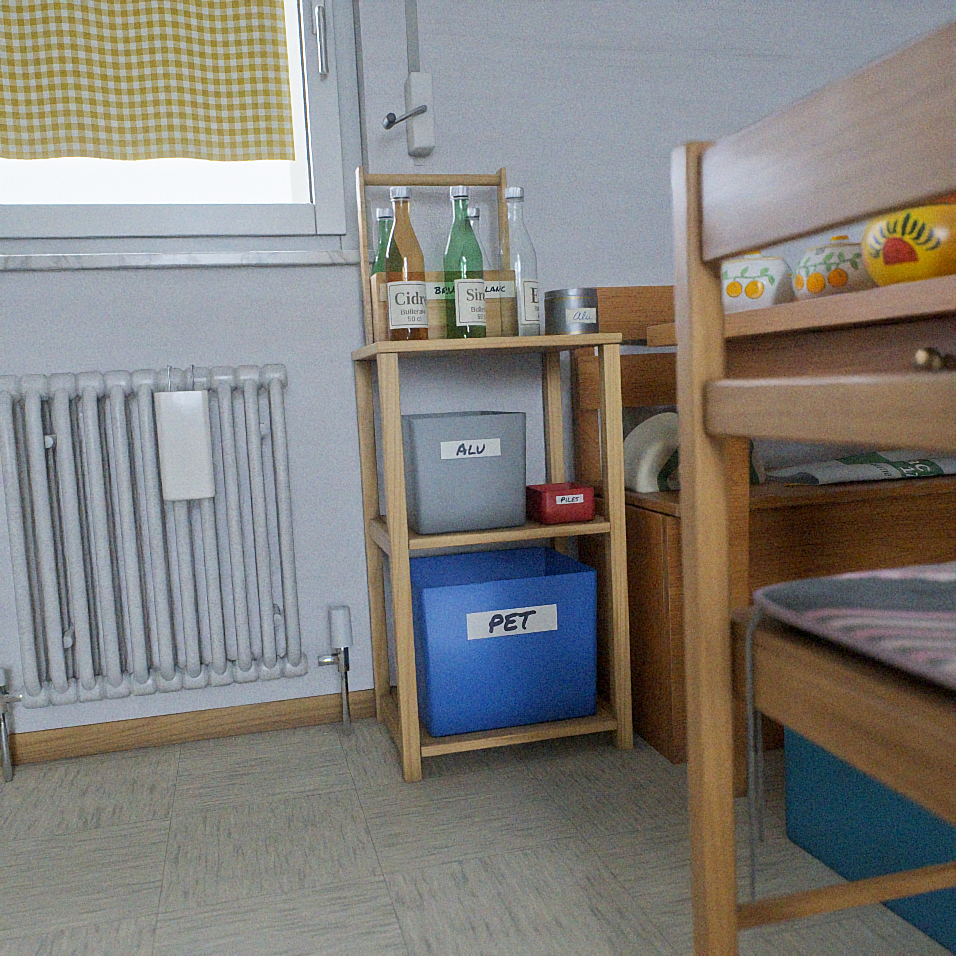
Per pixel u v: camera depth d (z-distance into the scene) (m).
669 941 1.138
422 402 1.943
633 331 1.985
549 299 1.679
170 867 1.379
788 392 0.669
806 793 1.316
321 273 1.871
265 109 1.878
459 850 1.386
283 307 1.859
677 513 1.577
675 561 1.618
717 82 2.041
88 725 1.830
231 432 1.723
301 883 1.315
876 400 0.579
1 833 1.516
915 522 1.730
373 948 1.153
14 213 1.773
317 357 1.884
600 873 1.302
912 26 2.145
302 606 1.919
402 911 1.232
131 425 1.809
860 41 2.116
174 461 1.662
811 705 0.712
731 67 2.046
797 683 0.728
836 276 1.163
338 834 1.455
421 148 1.836
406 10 1.859
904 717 0.612
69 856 1.428
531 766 1.677
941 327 0.961
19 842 1.482
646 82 2.002
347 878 1.322
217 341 1.834
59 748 1.820
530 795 1.559
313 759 1.759
